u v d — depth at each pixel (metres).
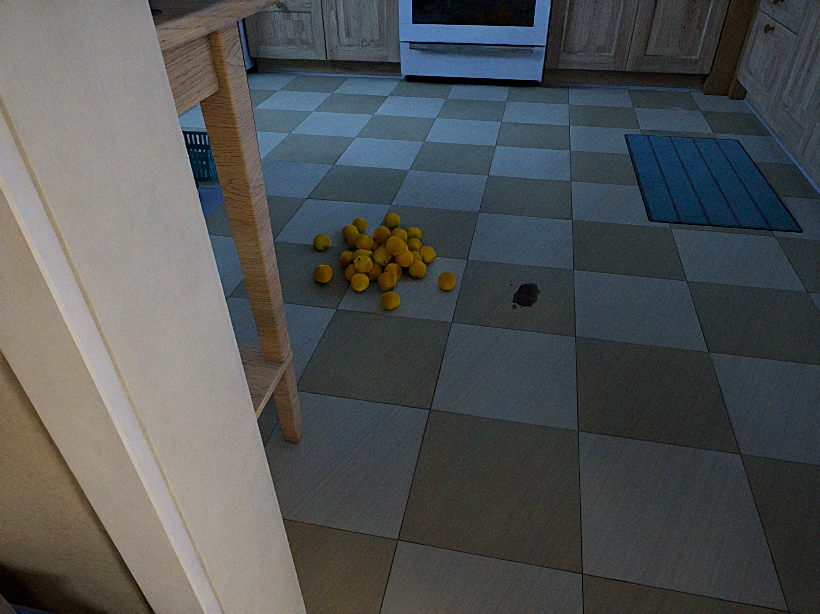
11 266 0.300
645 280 1.598
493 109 2.797
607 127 2.573
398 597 0.902
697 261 1.672
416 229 1.750
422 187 2.100
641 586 0.910
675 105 2.807
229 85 0.725
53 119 0.288
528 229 1.838
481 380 1.288
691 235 1.793
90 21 0.304
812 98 2.015
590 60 2.941
